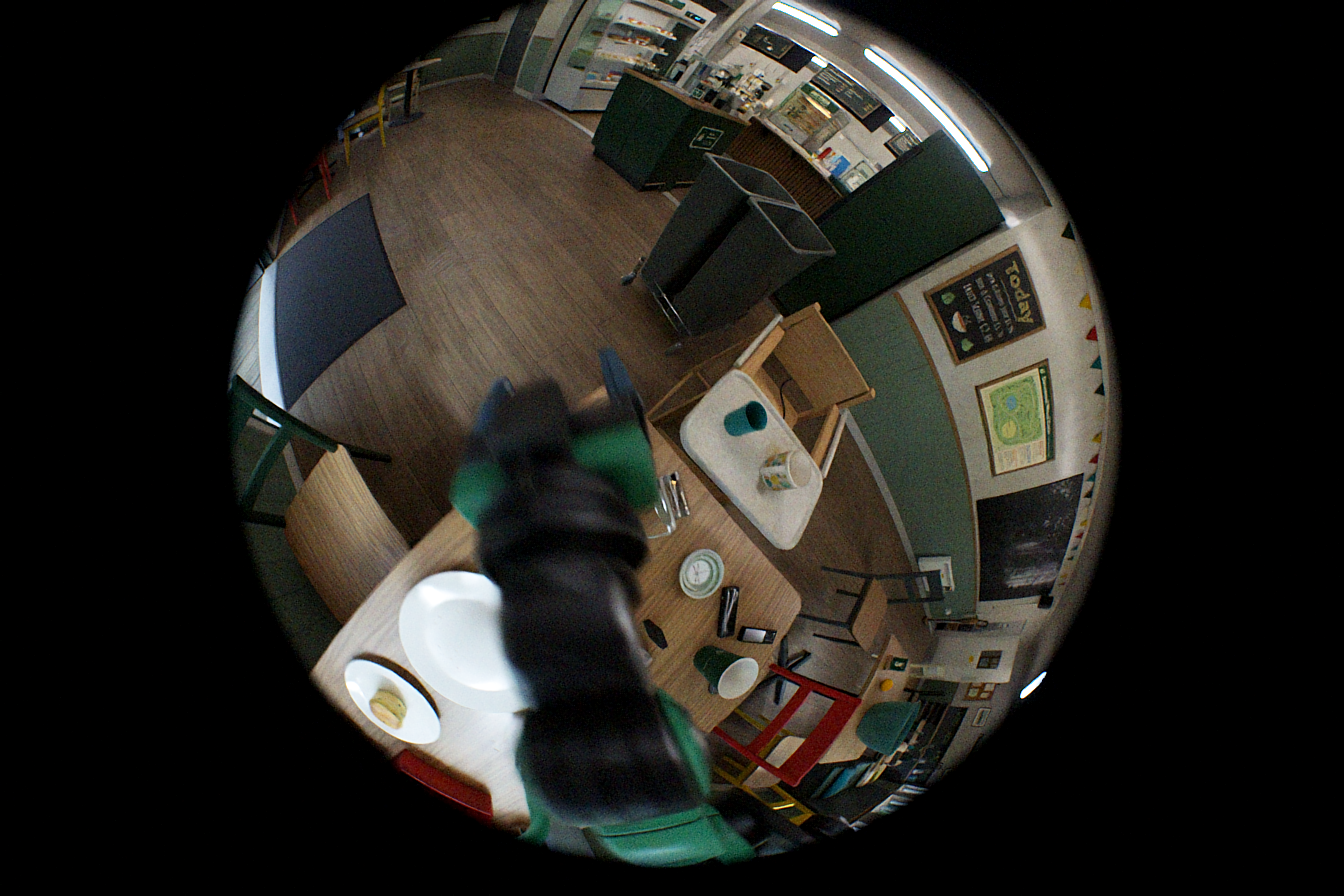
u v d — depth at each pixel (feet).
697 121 4.054
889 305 4.774
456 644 0.872
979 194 2.027
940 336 4.273
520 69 4.059
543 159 4.851
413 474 2.679
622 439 0.322
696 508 1.749
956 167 2.026
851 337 5.880
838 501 6.413
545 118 5.336
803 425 6.350
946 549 6.720
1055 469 2.679
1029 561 3.740
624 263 5.096
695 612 1.555
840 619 5.600
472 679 0.831
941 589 3.269
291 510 0.818
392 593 0.794
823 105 5.322
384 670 0.544
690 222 3.358
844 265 5.294
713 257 3.452
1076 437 1.927
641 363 4.708
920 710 6.615
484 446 0.331
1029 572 3.743
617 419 0.352
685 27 3.844
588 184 5.267
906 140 4.932
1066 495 2.346
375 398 2.542
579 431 0.341
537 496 0.225
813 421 6.594
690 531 1.689
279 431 0.609
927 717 5.319
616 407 0.369
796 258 2.965
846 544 6.249
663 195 6.386
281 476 1.088
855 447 7.413
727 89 3.633
